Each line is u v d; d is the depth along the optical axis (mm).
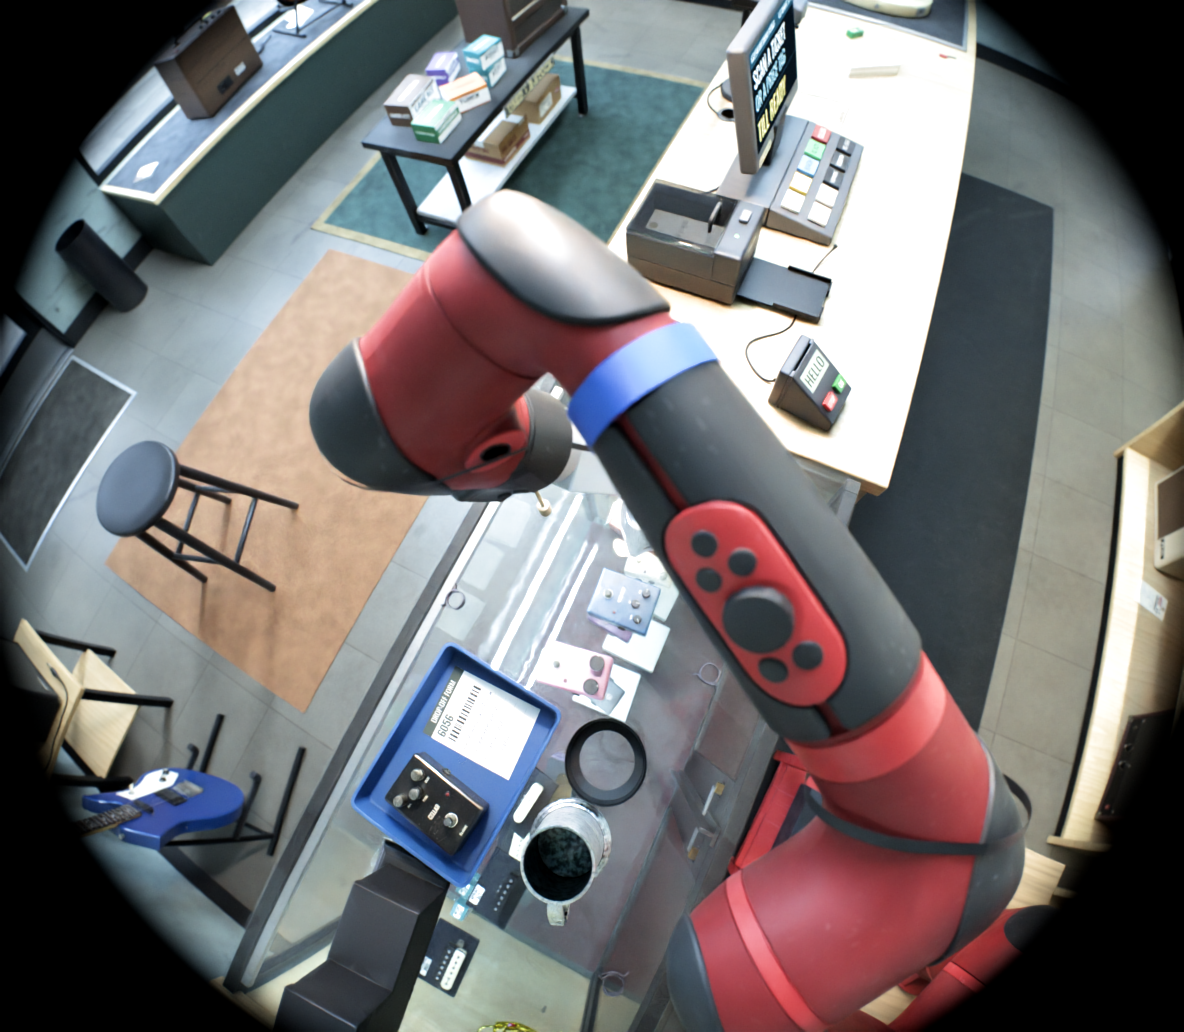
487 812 697
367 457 293
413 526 1890
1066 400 1874
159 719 1696
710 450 232
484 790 708
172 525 1447
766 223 1025
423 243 2390
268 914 670
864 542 1743
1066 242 2158
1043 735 1475
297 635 1772
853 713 238
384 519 1904
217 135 2206
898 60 1239
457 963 806
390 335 271
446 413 283
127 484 1411
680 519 238
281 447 2052
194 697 1718
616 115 2632
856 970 244
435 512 1903
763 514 234
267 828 1551
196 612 1828
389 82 2952
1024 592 1638
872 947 245
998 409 1878
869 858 260
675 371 232
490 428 313
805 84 1209
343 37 2563
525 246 235
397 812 703
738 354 932
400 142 1922
